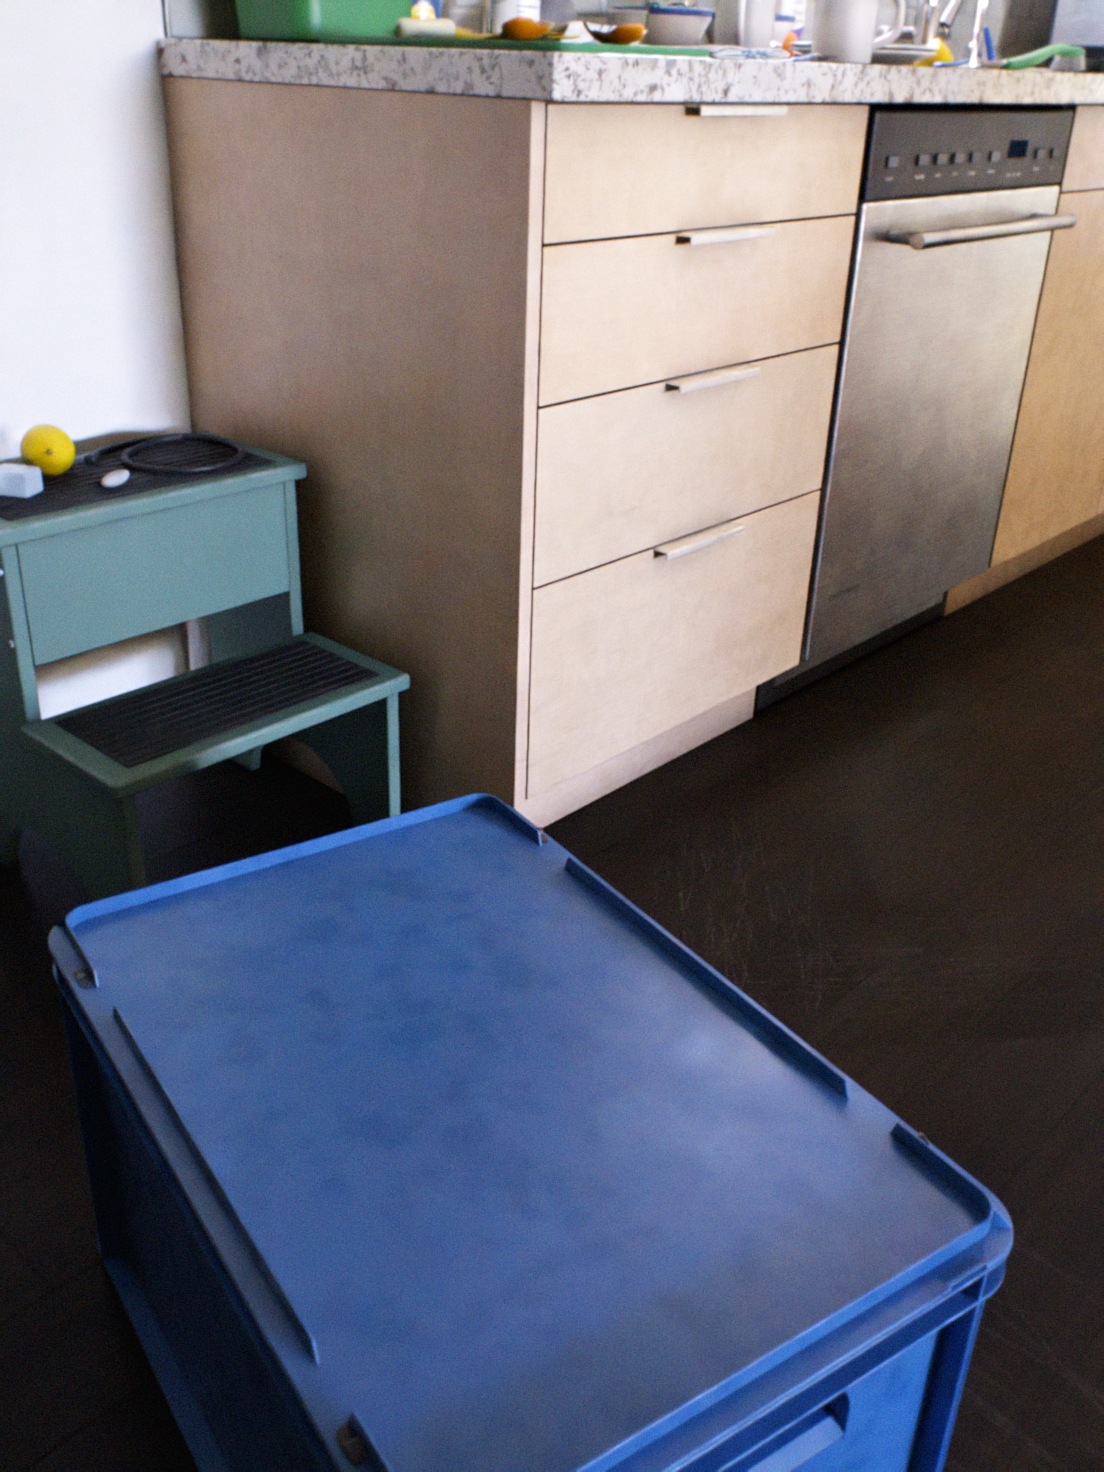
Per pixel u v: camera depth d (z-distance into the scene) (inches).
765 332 65.44
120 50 62.00
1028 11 121.00
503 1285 28.49
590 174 53.05
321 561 67.15
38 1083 51.60
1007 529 95.39
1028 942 62.21
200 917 40.10
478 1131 32.53
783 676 83.25
